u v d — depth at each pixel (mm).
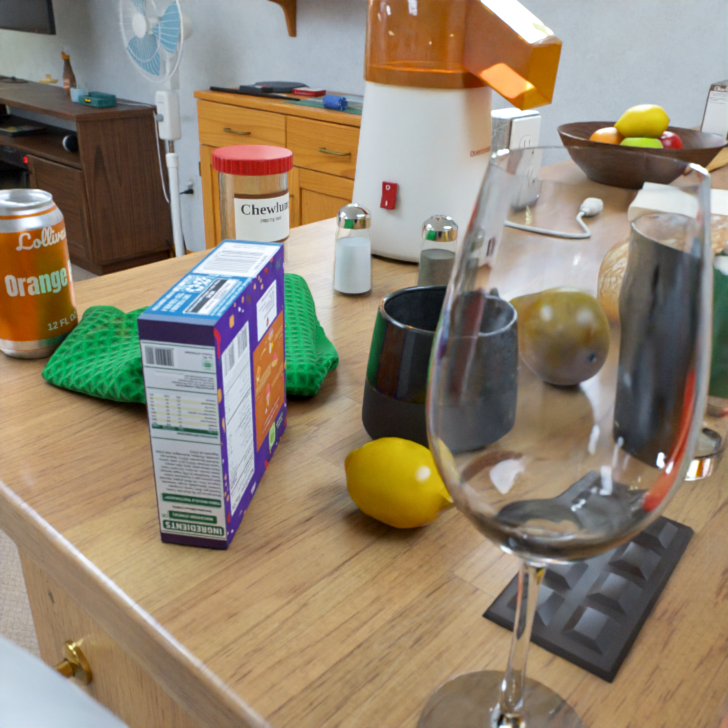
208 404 358
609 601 363
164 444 371
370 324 676
